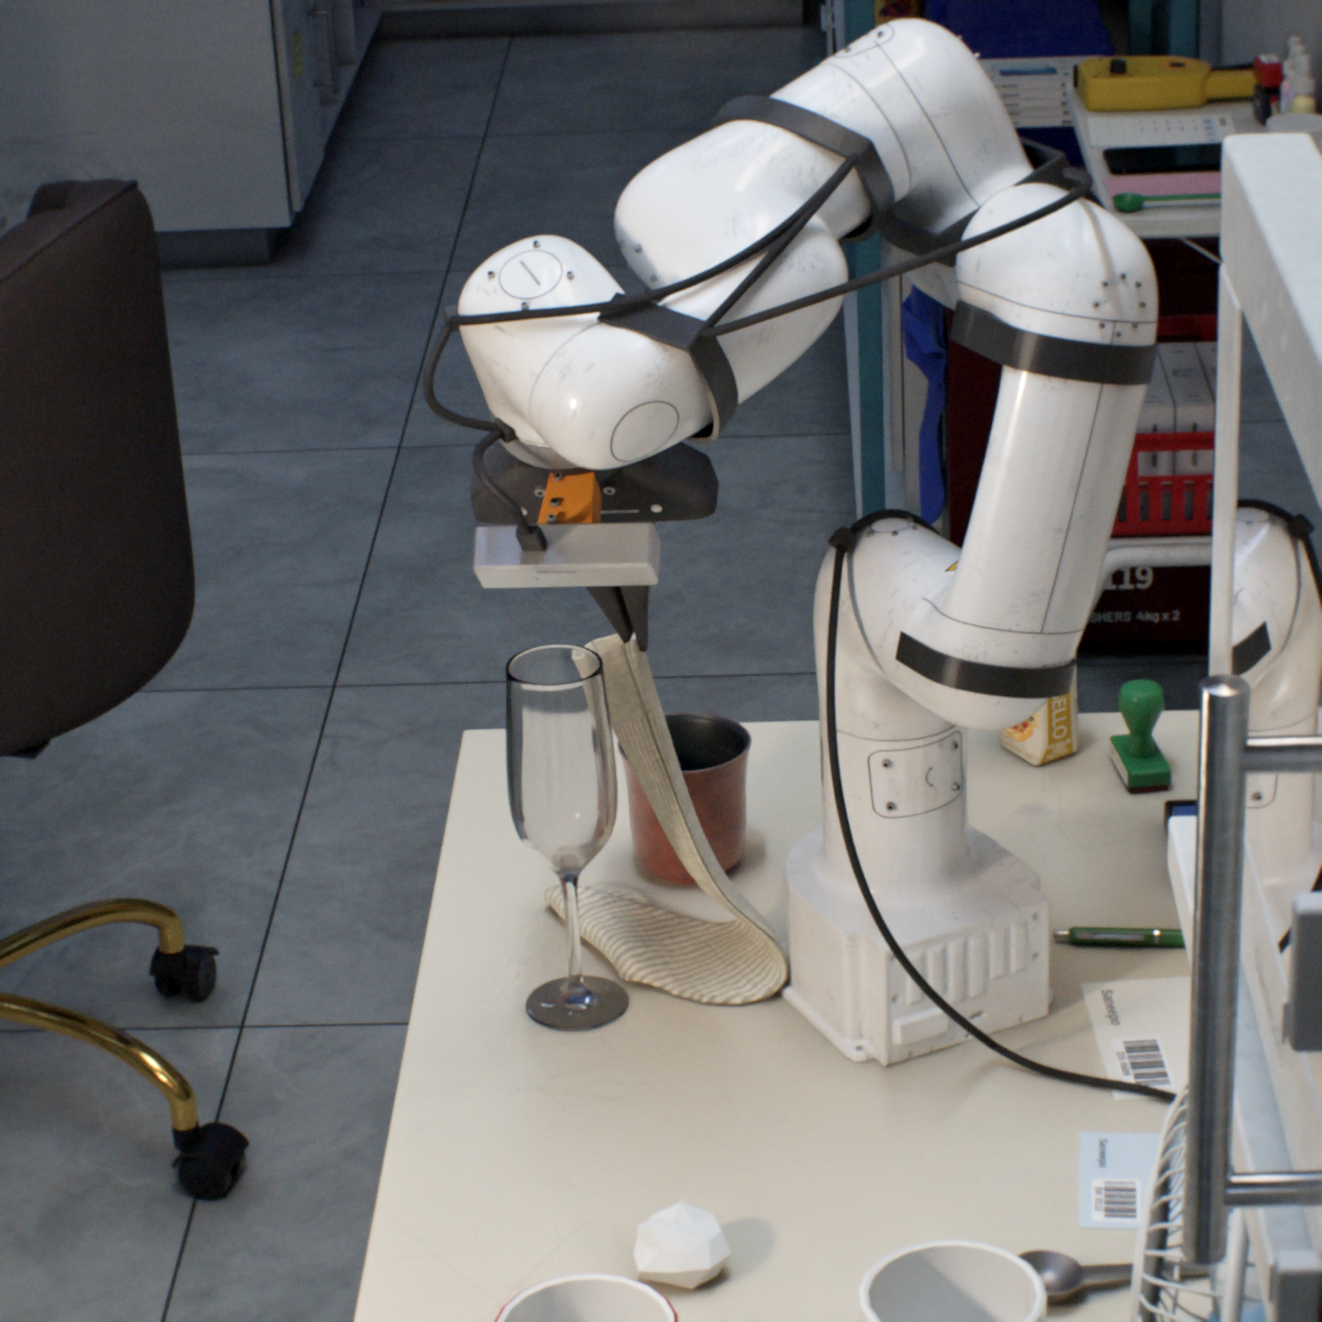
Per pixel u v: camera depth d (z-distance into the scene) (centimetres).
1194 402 338.1
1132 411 162.0
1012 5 444.2
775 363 158.5
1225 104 342.5
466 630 422.3
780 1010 184.3
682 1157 171.5
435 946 192.6
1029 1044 179.7
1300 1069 94.1
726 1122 174.3
